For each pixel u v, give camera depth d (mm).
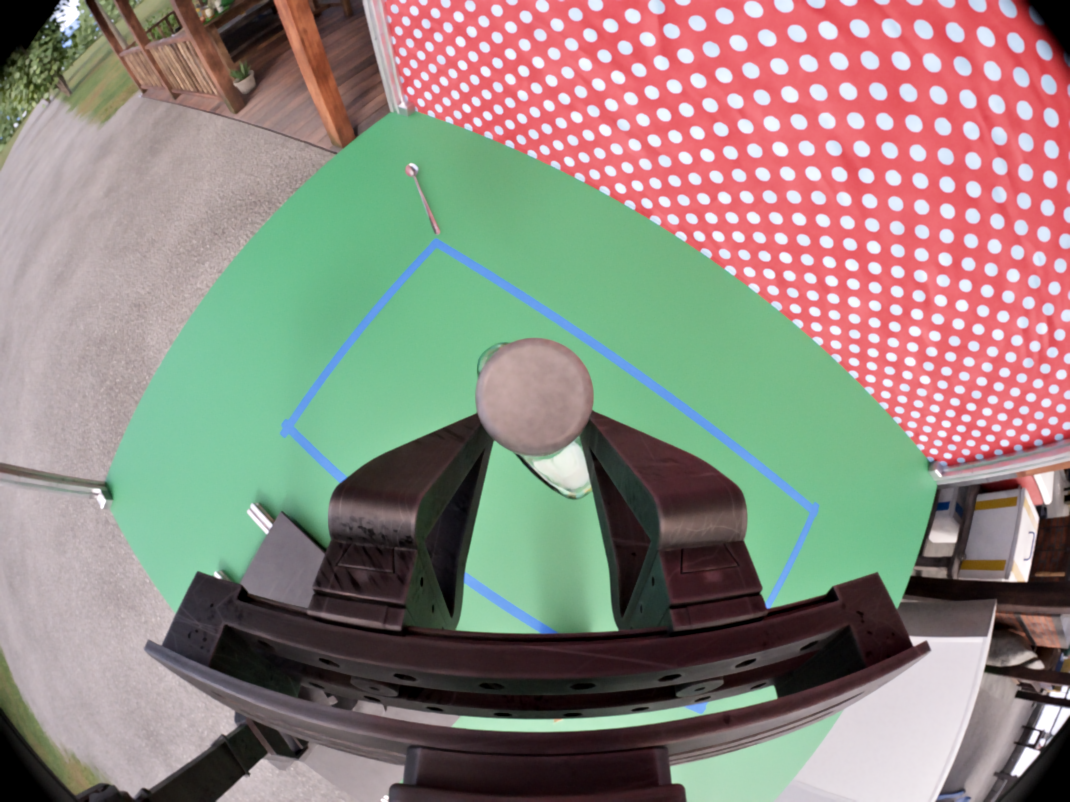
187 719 912
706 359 600
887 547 538
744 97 350
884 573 525
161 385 537
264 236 619
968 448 465
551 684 54
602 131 540
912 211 301
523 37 431
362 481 77
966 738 887
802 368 609
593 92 477
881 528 547
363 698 69
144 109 1918
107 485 476
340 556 68
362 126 1682
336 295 594
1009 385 310
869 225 371
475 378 573
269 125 1702
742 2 233
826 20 190
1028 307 217
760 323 624
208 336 565
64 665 756
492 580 508
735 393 590
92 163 1744
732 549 69
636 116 478
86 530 1066
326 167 664
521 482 542
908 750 488
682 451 95
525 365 109
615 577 102
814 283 526
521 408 107
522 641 61
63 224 1541
